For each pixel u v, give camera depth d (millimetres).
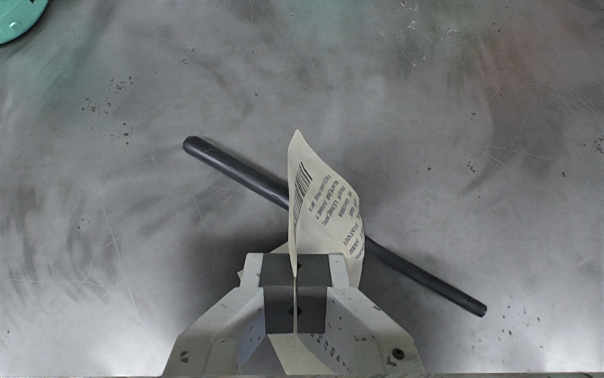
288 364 135
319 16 180
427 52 171
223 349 69
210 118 167
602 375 58
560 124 158
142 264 150
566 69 165
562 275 140
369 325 75
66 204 159
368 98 166
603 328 134
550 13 174
